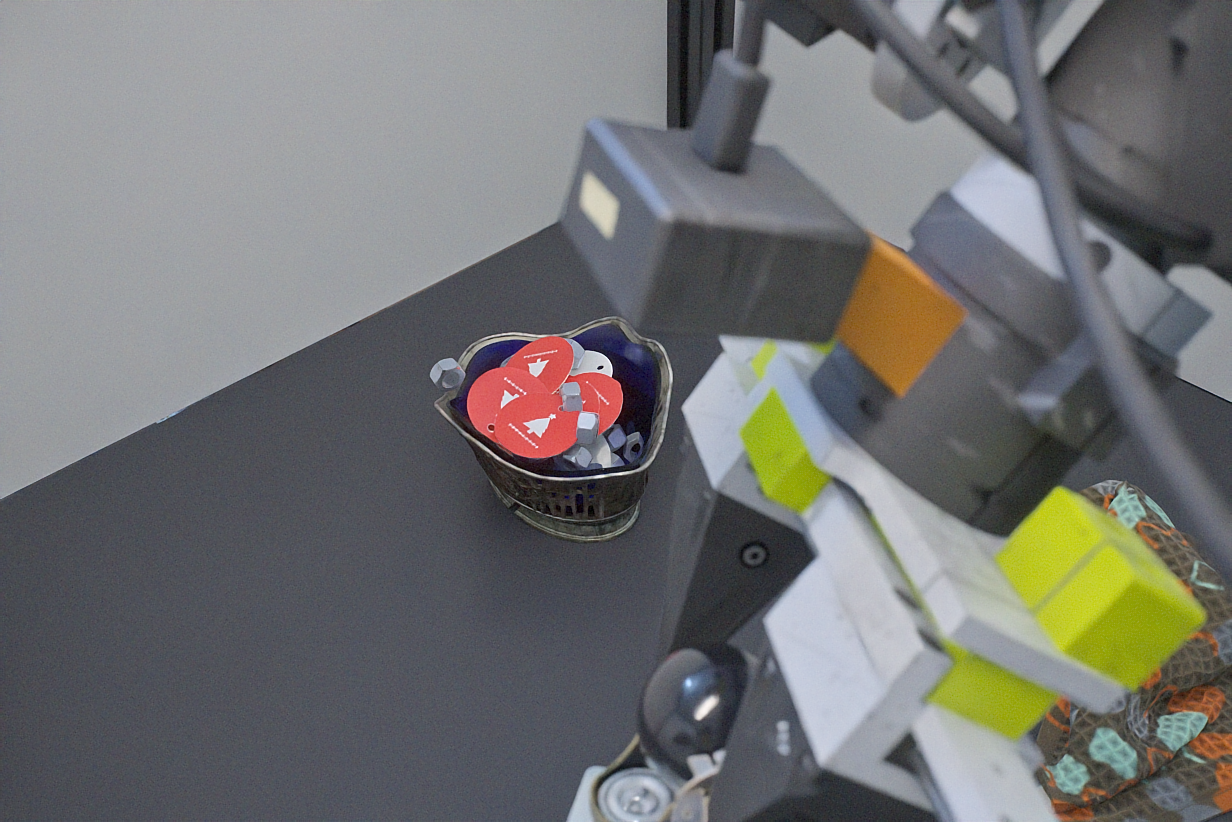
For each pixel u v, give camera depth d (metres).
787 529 0.314
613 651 0.660
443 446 0.792
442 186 0.897
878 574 0.231
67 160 0.693
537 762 0.608
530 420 0.683
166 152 0.732
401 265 0.905
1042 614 0.225
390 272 0.901
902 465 0.247
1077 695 0.220
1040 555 0.232
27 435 0.757
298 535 0.734
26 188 0.684
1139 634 0.218
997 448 0.243
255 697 0.643
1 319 0.710
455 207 0.915
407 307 0.914
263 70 0.751
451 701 0.638
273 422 0.816
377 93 0.818
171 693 0.647
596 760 0.608
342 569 0.712
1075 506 0.230
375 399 0.831
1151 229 0.200
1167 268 0.243
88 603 0.697
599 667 0.652
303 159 0.802
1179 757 0.596
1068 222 0.171
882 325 0.232
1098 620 0.215
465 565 0.711
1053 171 0.178
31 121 0.669
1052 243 0.171
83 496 0.765
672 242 0.195
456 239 0.931
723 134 0.212
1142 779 0.578
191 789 0.602
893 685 0.215
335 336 0.888
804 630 0.245
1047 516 0.235
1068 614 0.220
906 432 0.246
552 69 0.918
